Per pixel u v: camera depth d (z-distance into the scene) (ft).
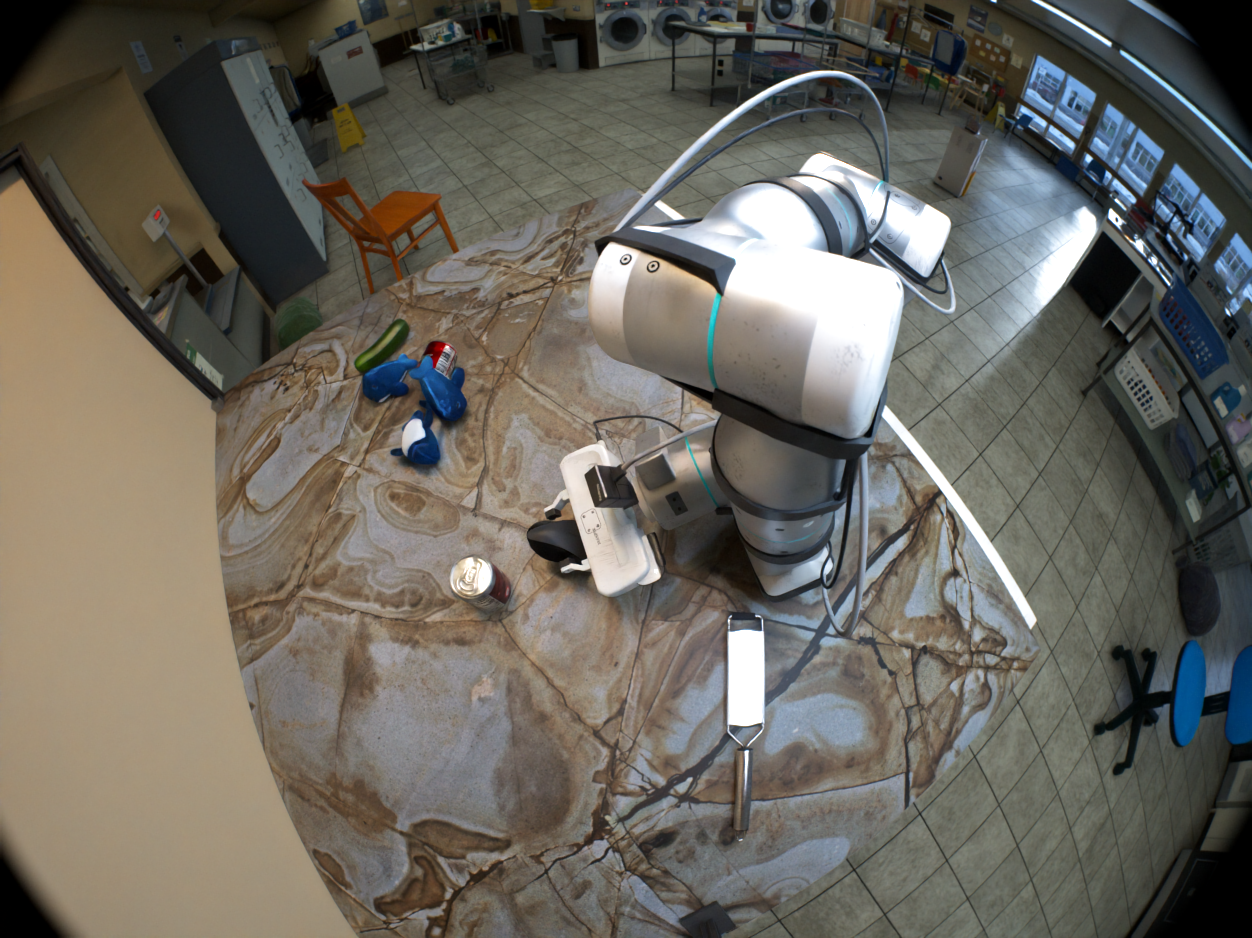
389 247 6.441
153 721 1.069
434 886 1.454
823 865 1.427
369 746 1.789
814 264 0.639
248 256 6.709
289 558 2.251
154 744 0.994
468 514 2.326
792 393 0.700
